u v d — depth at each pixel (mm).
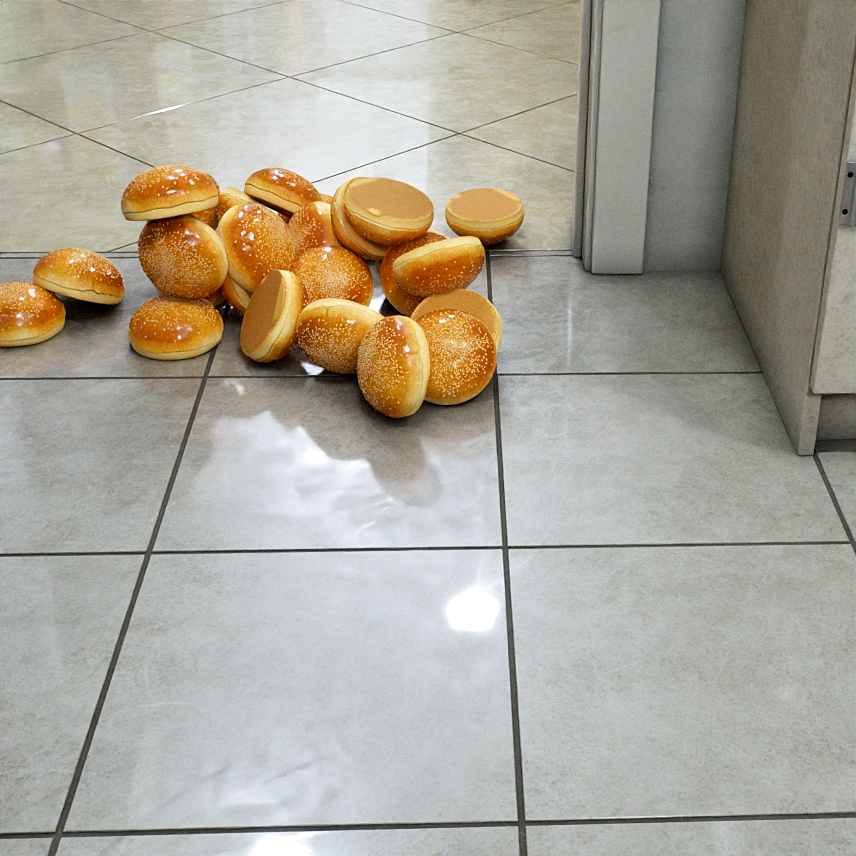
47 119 2286
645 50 1631
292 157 2144
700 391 1512
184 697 1072
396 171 2097
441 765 1013
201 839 948
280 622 1154
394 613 1167
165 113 2323
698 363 1569
